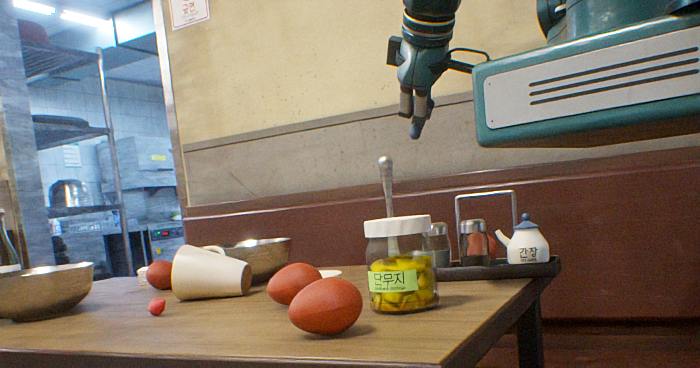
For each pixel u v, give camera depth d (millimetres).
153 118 7508
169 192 7730
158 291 1192
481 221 893
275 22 1735
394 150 1631
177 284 970
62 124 2708
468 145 1535
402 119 1605
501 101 545
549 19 749
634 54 462
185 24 1882
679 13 439
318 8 1665
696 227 1251
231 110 1860
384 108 1619
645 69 459
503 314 672
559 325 1455
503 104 544
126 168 6438
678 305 1293
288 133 1776
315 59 1696
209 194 1953
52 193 2807
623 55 468
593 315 1379
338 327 603
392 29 1577
